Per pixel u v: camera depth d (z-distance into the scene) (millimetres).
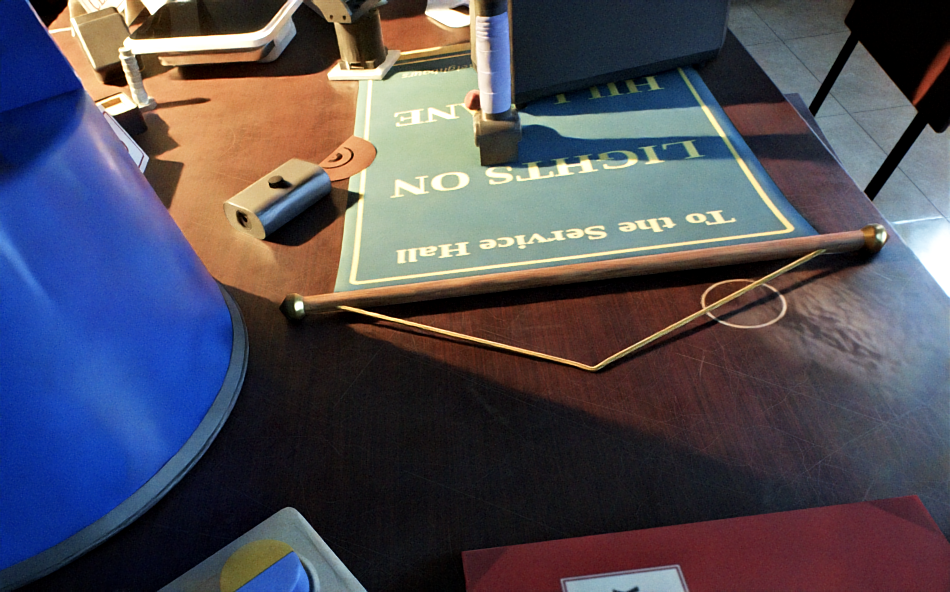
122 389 472
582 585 403
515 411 525
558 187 713
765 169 686
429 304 621
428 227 698
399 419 536
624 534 421
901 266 570
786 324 545
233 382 574
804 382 505
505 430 514
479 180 743
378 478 501
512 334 581
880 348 516
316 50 1048
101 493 482
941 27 963
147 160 882
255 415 560
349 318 624
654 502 457
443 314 610
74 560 486
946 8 959
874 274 568
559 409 520
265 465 524
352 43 927
